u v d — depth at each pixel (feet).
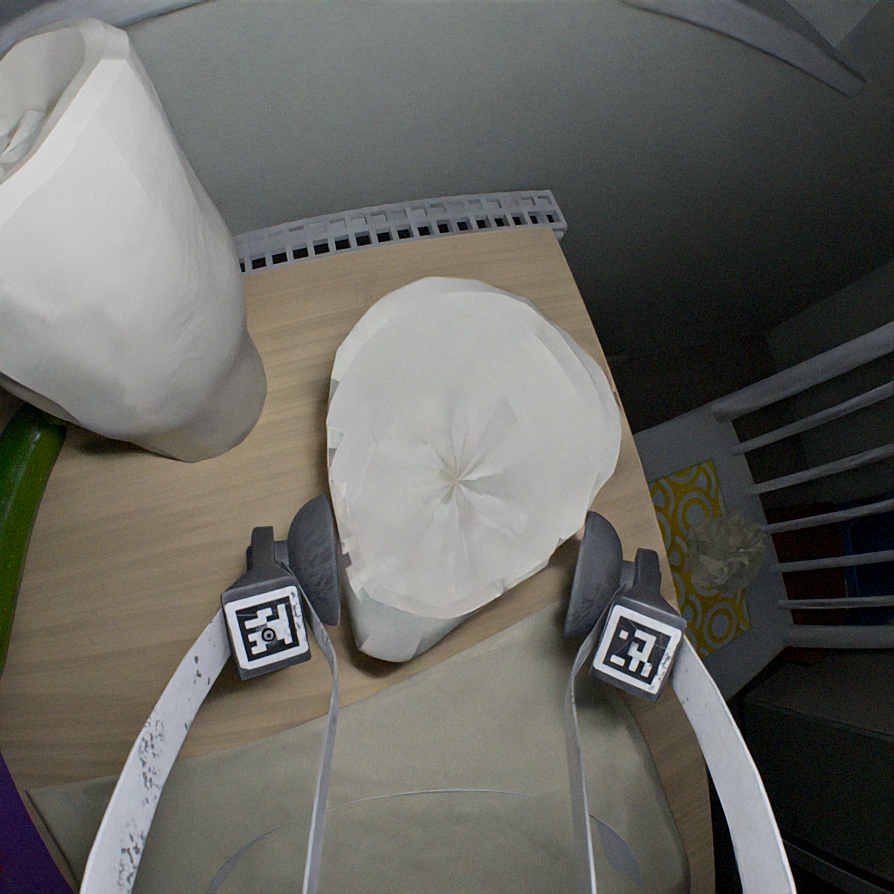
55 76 0.171
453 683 0.683
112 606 0.620
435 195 1.128
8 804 0.463
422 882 0.567
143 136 0.207
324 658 0.674
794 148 1.070
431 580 0.453
